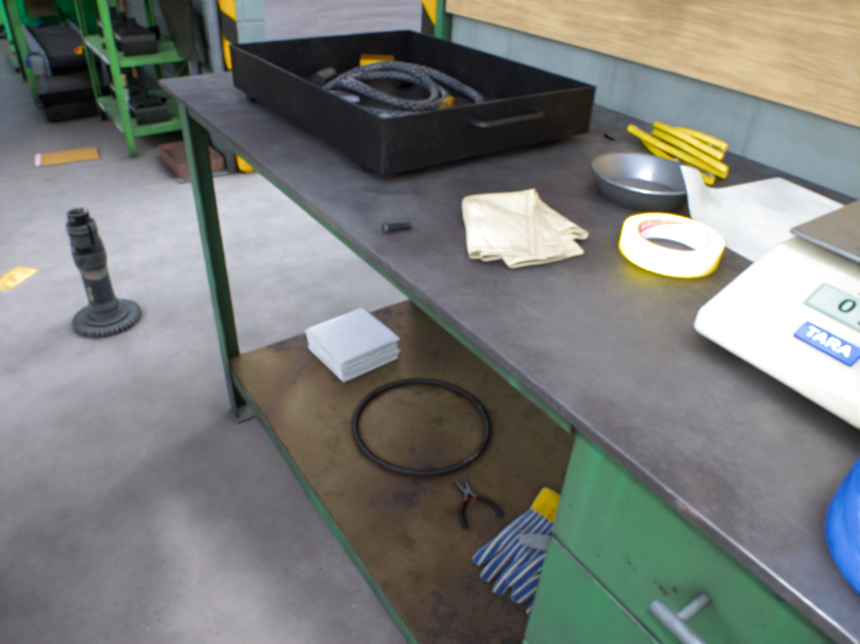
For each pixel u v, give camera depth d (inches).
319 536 56.70
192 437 66.02
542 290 24.91
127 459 62.99
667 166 34.68
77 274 91.99
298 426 58.05
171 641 47.86
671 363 21.33
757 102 38.45
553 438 58.28
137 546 54.72
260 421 60.53
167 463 62.87
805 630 16.11
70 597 50.28
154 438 65.60
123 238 101.85
